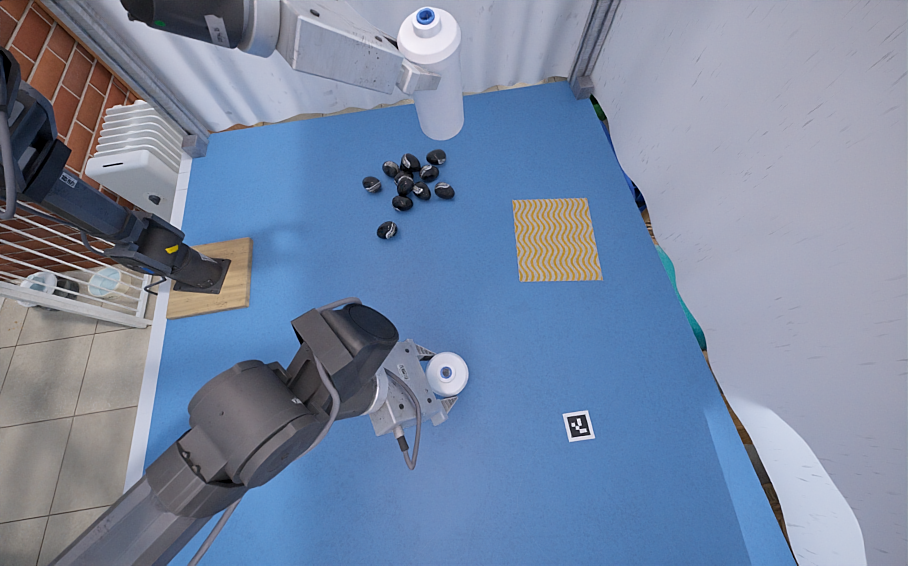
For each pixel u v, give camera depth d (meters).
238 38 0.203
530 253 0.673
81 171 1.292
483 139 0.788
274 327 0.635
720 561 0.482
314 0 0.234
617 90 0.741
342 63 0.229
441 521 0.512
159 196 1.330
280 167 0.778
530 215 0.705
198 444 0.200
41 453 1.410
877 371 0.354
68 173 0.387
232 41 0.204
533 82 0.845
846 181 0.358
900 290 0.333
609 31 0.710
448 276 0.662
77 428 1.442
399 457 0.546
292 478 0.540
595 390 0.574
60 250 1.555
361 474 0.539
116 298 1.662
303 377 0.266
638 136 0.670
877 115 0.329
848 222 0.359
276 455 0.207
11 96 0.252
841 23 0.344
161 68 0.671
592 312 0.625
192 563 0.225
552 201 0.716
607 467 0.531
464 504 0.519
